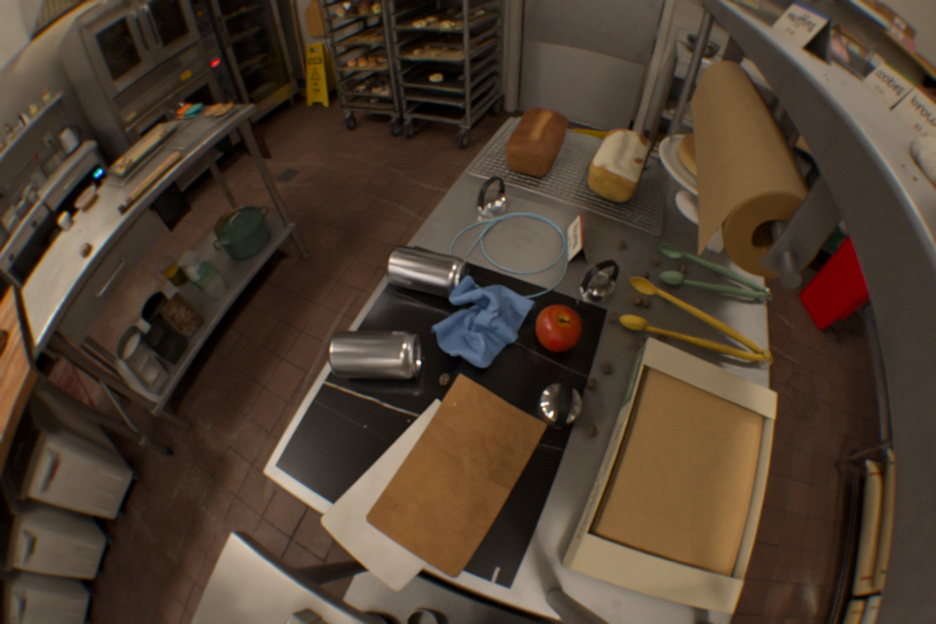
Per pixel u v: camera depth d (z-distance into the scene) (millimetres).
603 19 1854
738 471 401
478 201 674
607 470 405
